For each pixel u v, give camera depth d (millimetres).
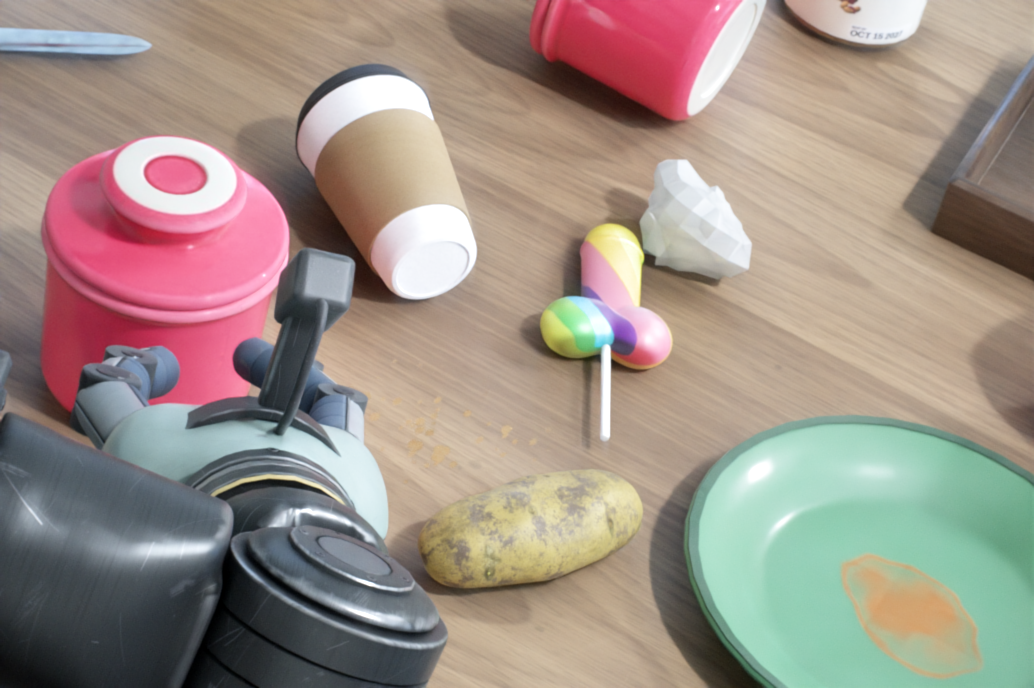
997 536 1159
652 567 1112
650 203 1264
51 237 1057
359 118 1207
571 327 1188
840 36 1435
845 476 1163
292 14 1362
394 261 1178
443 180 1196
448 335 1197
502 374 1185
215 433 792
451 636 1060
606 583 1100
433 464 1132
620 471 1153
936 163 1380
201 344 1066
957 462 1175
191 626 669
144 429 800
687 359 1219
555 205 1286
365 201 1191
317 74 1327
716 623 1064
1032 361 1271
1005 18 1506
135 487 668
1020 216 1303
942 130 1405
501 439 1153
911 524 1158
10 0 1322
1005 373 1260
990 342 1275
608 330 1194
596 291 1212
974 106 1429
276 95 1307
